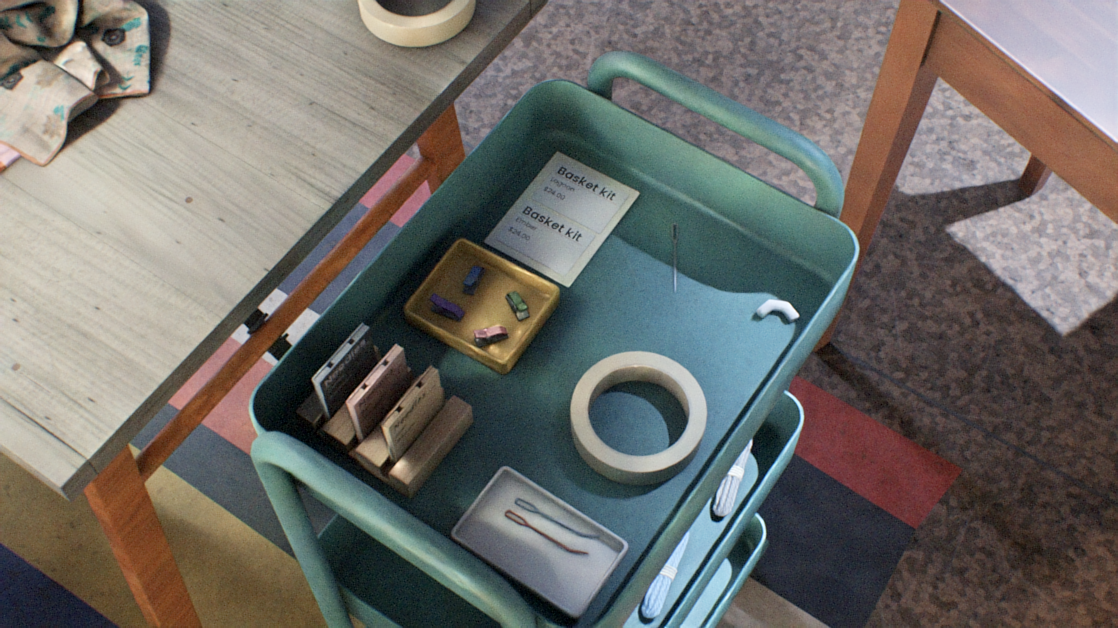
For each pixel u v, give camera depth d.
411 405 0.970
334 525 1.241
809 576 1.704
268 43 1.185
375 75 1.165
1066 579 1.703
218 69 1.169
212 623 1.671
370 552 1.293
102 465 0.994
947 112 2.103
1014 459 1.791
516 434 1.042
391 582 1.278
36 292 1.048
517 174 1.174
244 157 1.118
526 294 1.105
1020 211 2.004
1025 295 1.926
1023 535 1.734
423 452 1.004
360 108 1.146
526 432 1.043
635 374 1.058
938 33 1.323
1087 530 1.738
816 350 1.876
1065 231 1.985
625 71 1.087
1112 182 1.237
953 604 1.686
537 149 1.189
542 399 1.058
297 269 1.947
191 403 1.266
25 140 1.119
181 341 1.025
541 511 1.004
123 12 1.181
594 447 1.009
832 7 2.220
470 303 1.100
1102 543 1.729
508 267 1.104
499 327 1.076
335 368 0.984
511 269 1.104
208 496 1.760
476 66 1.187
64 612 1.678
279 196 1.097
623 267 1.124
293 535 1.049
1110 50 1.220
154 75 1.165
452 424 1.016
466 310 1.097
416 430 1.004
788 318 1.092
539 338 1.087
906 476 1.777
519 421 1.048
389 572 1.283
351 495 0.882
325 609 1.196
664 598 1.258
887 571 1.708
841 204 1.065
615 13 2.212
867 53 2.168
